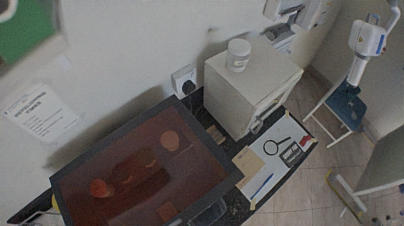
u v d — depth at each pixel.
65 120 0.422
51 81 0.321
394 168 0.905
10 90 0.111
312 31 1.247
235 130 0.692
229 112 0.650
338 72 1.791
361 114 1.272
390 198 1.282
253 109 0.510
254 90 0.527
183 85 0.627
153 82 0.577
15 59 0.107
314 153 1.606
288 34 0.804
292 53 1.309
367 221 1.204
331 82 1.955
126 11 0.336
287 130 0.794
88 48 0.339
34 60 0.116
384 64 1.216
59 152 0.482
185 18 0.459
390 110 1.355
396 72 1.126
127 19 0.353
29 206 0.492
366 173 1.277
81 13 0.270
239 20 0.609
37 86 0.297
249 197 0.650
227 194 0.657
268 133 0.786
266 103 0.523
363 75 1.507
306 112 1.842
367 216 1.230
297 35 1.093
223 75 0.554
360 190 1.163
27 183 0.441
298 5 0.661
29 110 0.313
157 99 0.659
